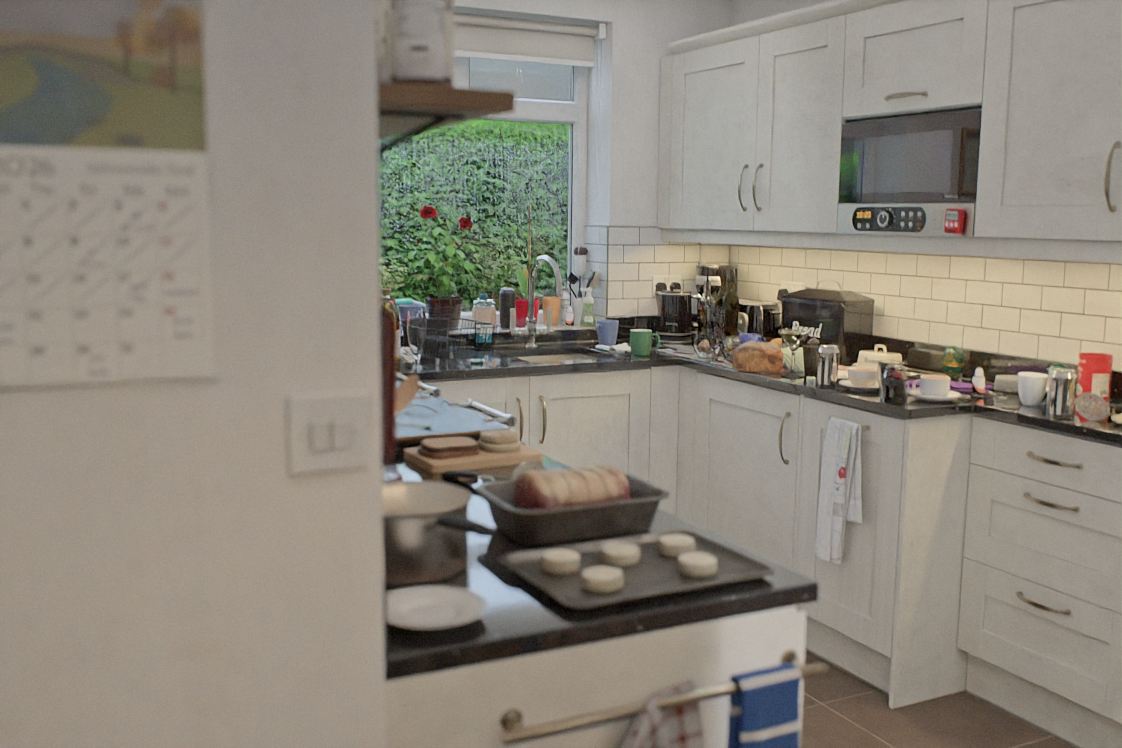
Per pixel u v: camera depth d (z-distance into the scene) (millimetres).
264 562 1160
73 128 1017
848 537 3363
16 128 995
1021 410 3055
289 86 1106
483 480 2172
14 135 995
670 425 4181
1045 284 3363
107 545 1086
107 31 1019
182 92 1056
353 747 1234
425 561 1545
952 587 3261
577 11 4428
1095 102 2783
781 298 4480
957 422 3178
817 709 3212
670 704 1426
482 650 1349
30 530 1052
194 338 1090
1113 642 2813
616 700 1451
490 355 4125
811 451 3489
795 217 3876
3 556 1044
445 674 1331
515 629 1389
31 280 1017
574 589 1537
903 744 3001
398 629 1384
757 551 3792
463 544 1602
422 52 1271
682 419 4168
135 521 1095
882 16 3436
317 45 1113
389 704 1303
